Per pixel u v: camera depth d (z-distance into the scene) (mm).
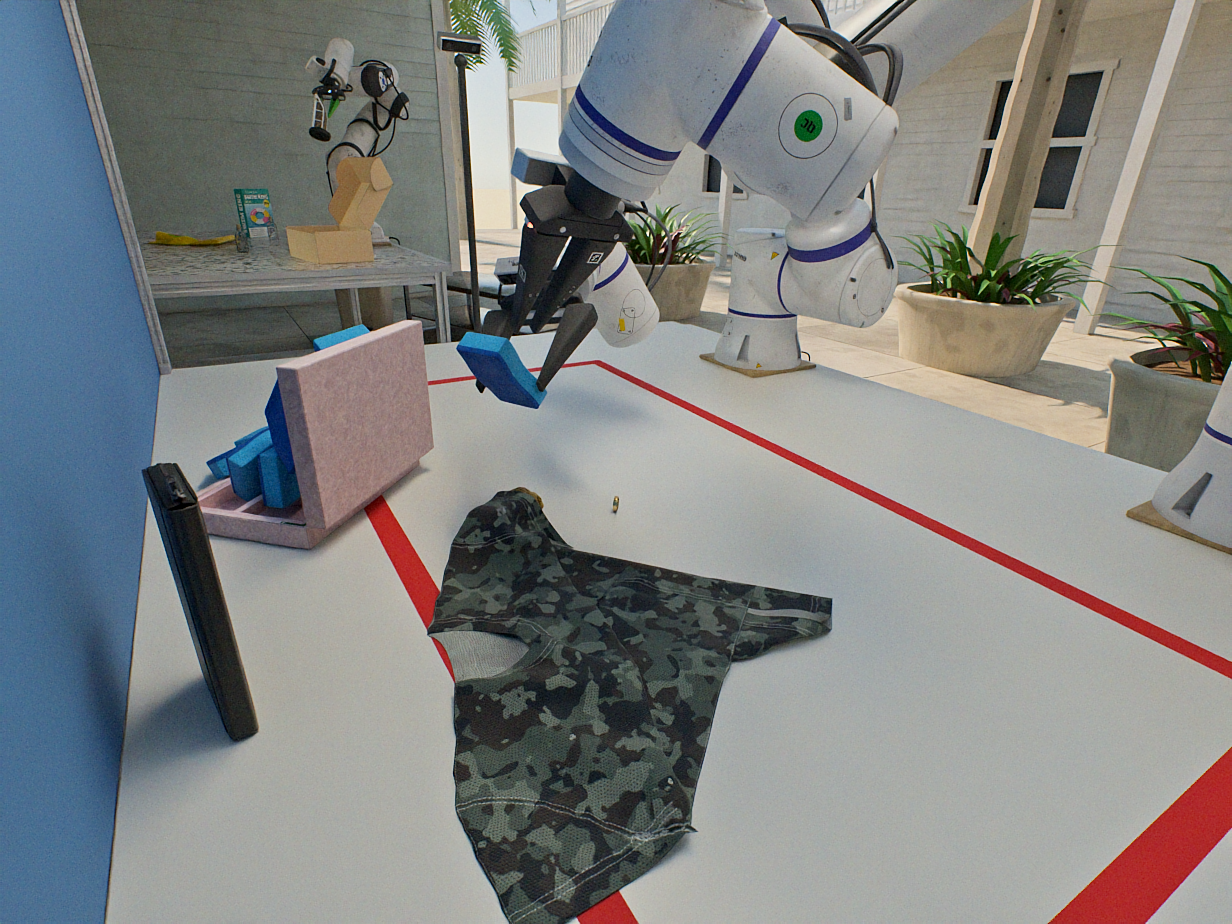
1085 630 636
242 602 641
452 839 418
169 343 4769
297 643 587
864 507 867
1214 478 791
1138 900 394
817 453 1036
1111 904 391
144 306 1290
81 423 578
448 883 392
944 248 4513
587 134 524
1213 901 395
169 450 978
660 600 649
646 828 421
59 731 365
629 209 635
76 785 372
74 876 341
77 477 524
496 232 14837
